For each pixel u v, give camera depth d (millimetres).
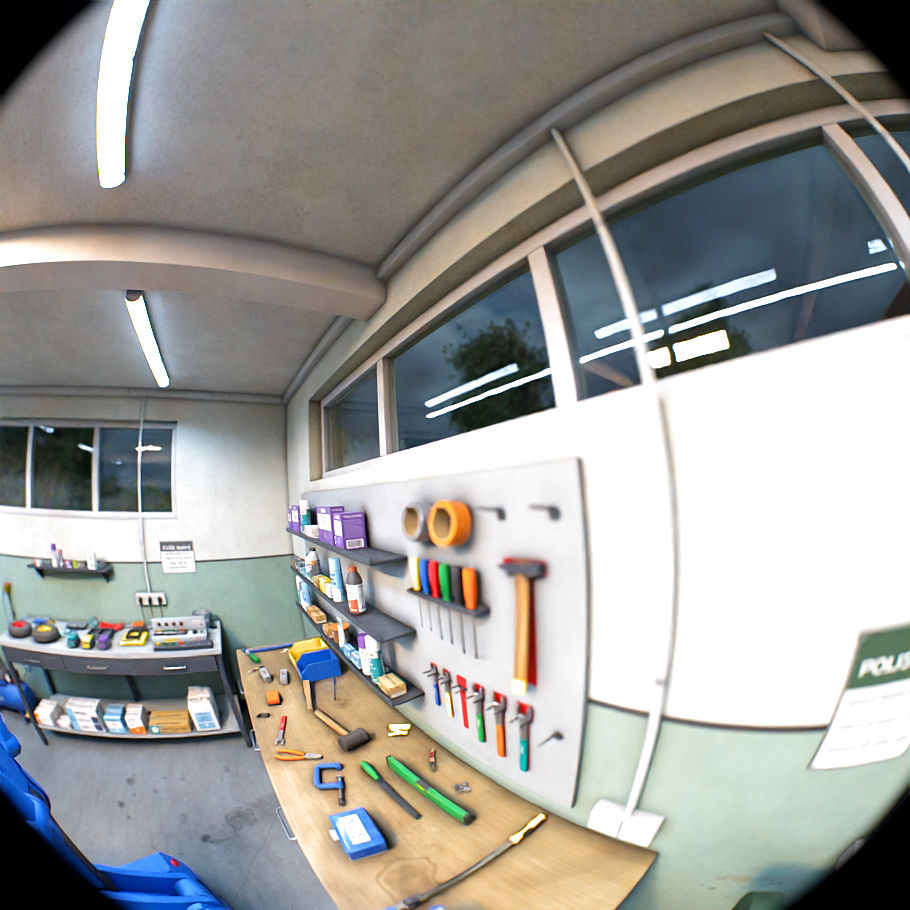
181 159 456
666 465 441
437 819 522
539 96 496
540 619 614
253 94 369
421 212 937
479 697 722
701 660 367
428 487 929
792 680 228
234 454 2359
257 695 1115
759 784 176
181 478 2031
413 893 239
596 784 443
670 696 391
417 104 522
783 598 283
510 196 718
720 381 453
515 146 635
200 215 690
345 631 1363
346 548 1159
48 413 1215
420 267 1043
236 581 2174
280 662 1499
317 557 1623
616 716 461
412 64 399
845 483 227
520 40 332
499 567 676
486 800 596
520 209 695
